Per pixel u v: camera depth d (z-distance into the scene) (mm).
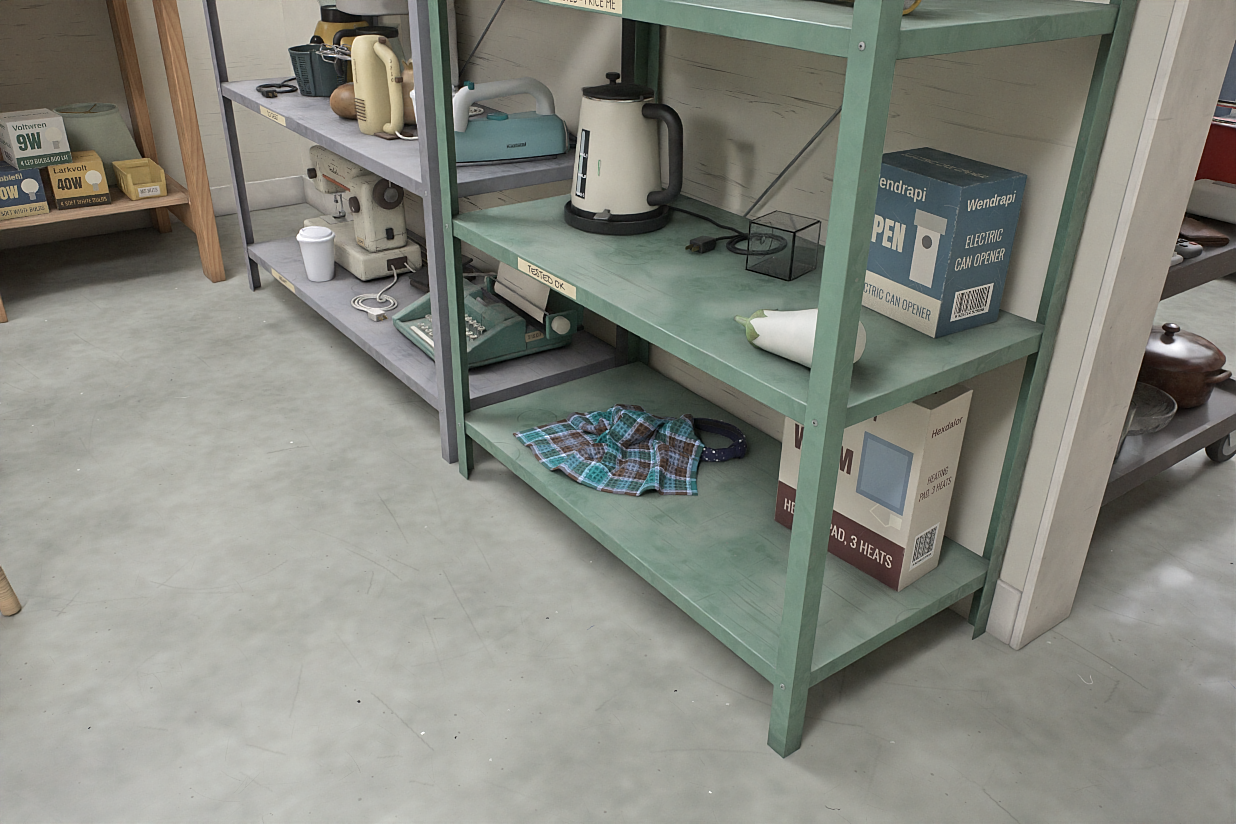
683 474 1735
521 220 1730
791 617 1257
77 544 1753
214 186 3399
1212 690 1487
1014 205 1283
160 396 2251
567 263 1540
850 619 1410
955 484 1575
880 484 1430
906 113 1466
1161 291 1366
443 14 1605
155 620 1579
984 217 1261
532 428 1877
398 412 2206
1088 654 1550
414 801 1279
